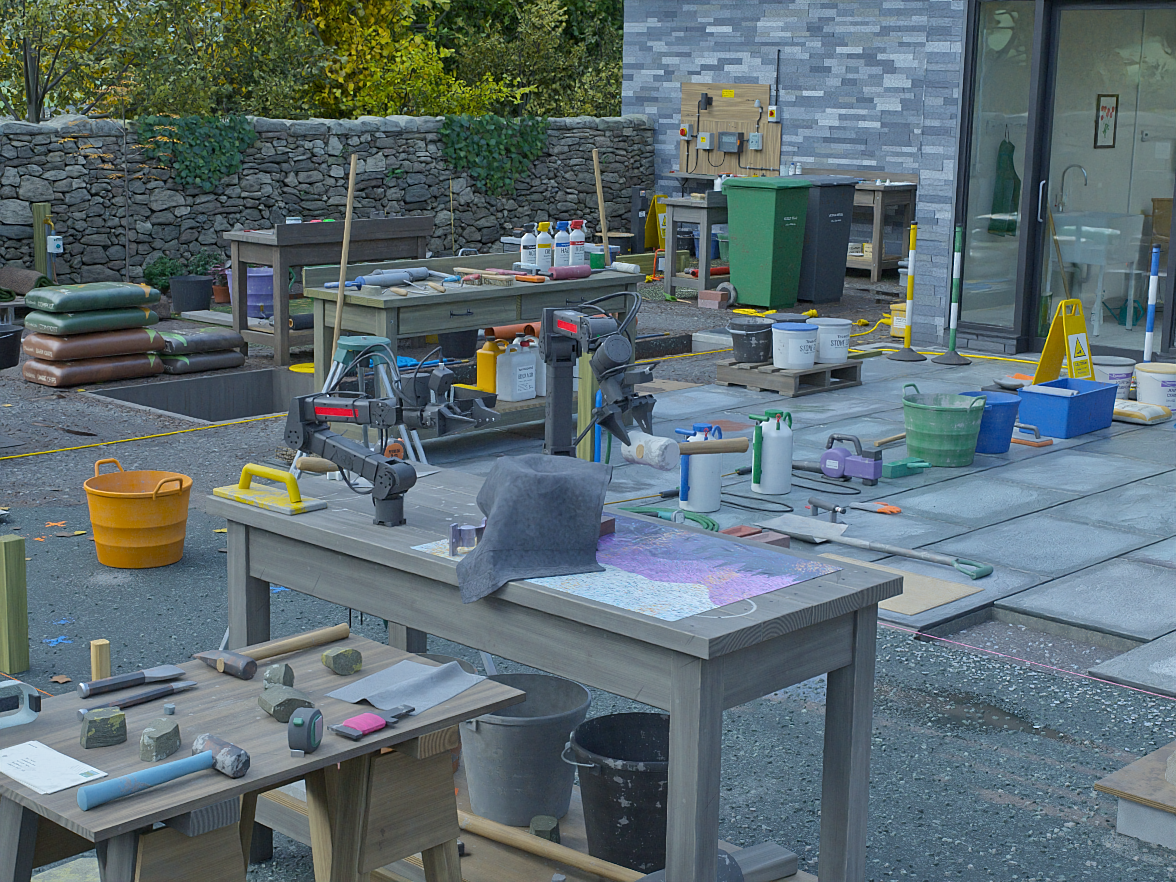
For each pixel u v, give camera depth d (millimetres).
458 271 9030
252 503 4176
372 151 16788
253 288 13713
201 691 3426
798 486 8394
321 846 3770
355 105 18785
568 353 4143
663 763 3795
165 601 6510
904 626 6347
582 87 20872
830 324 11008
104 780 2996
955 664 5978
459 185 17562
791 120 18328
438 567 3737
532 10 20943
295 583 4137
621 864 3887
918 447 8911
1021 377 11066
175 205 15278
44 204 14203
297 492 4149
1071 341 10473
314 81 19271
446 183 17468
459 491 4364
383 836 3339
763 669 3485
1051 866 4472
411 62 20476
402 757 3344
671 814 3422
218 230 15625
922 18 17162
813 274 15252
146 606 6446
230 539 4269
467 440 9295
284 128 16030
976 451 9244
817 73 18043
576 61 21707
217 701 3374
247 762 3018
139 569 6914
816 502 7692
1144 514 8004
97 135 14727
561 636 3575
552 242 15467
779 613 3426
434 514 4132
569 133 18700
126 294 10870
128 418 9831
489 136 17742
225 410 11293
